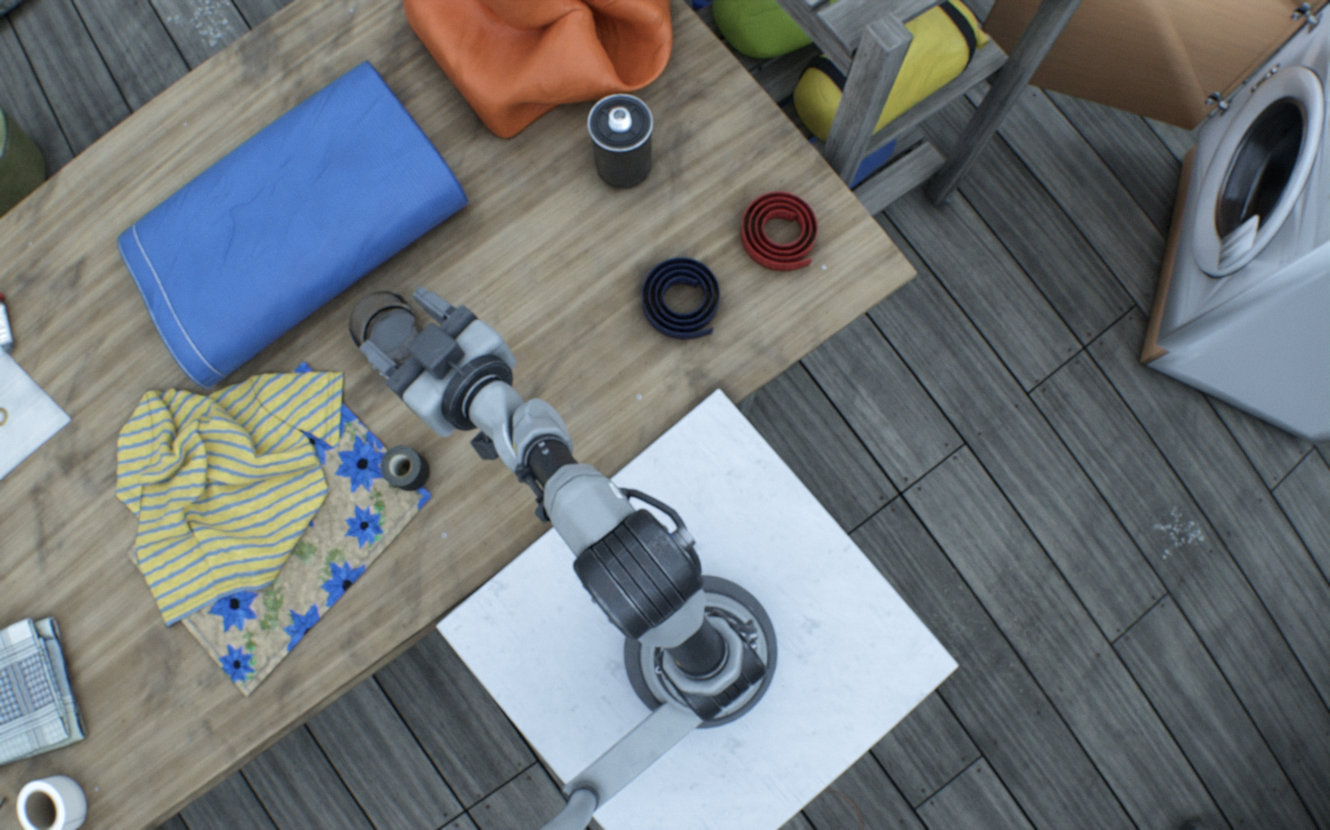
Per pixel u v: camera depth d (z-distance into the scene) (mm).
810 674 1068
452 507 1123
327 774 1817
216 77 1229
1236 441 1926
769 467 1109
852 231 1180
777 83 1500
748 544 1094
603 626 1079
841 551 1092
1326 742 1803
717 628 744
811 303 1164
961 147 1764
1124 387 1944
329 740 1829
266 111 1218
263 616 1098
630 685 1068
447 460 1133
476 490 1127
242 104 1220
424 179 1096
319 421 1135
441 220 1149
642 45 1141
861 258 1174
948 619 1864
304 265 1080
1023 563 1881
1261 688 1827
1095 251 2005
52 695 1063
